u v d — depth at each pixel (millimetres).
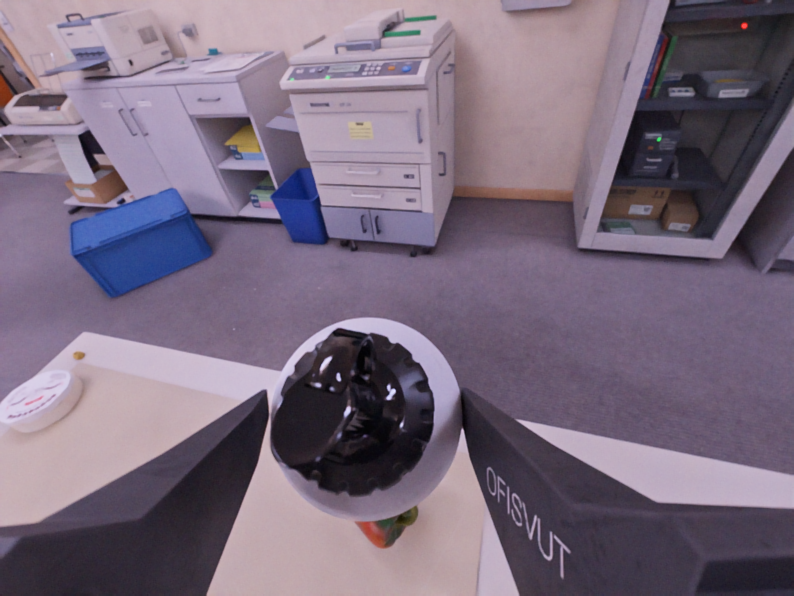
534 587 81
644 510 54
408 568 448
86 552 52
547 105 1985
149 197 2264
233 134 2348
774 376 1345
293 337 1737
